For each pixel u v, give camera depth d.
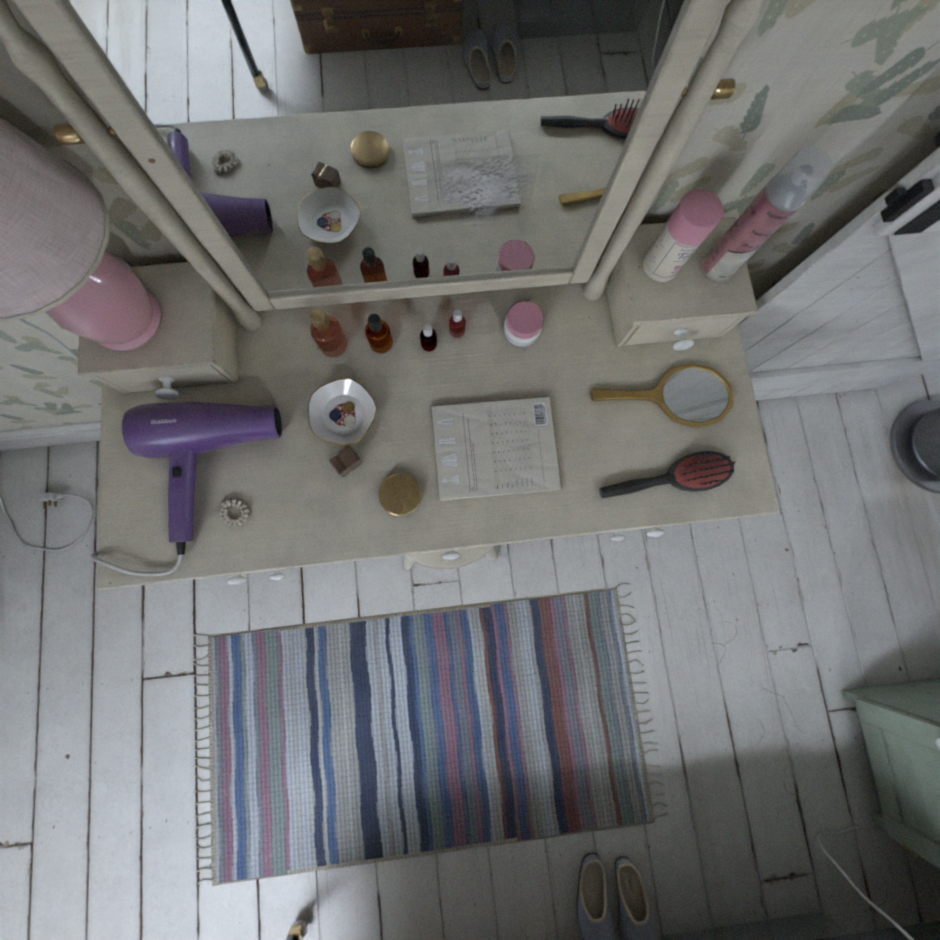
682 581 1.515
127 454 0.773
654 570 1.519
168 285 0.725
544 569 1.509
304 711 1.412
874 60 0.561
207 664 1.432
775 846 1.391
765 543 1.544
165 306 0.719
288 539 0.756
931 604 1.526
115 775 1.373
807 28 0.516
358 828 1.364
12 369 1.055
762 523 1.555
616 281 0.800
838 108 0.622
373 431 0.791
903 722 1.252
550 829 1.377
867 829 1.406
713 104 0.595
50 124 0.526
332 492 0.771
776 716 1.453
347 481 0.775
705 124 0.623
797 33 0.520
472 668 1.447
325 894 1.337
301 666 1.434
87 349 0.704
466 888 1.349
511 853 1.368
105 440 0.775
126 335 0.668
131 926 1.310
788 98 0.599
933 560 1.550
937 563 1.549
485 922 1.336
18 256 0.465
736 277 0.755
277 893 1.334
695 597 1.508
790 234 0.884
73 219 0.494
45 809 1.353
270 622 1.458
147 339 0.702
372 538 0.760
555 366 0.820
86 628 1.440
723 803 1.407
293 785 1.378
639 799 1.398
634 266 0.753
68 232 0.491
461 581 1.496
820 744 1.443
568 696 1.441
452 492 0.768
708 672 1.470
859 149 0.696
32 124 0.524
